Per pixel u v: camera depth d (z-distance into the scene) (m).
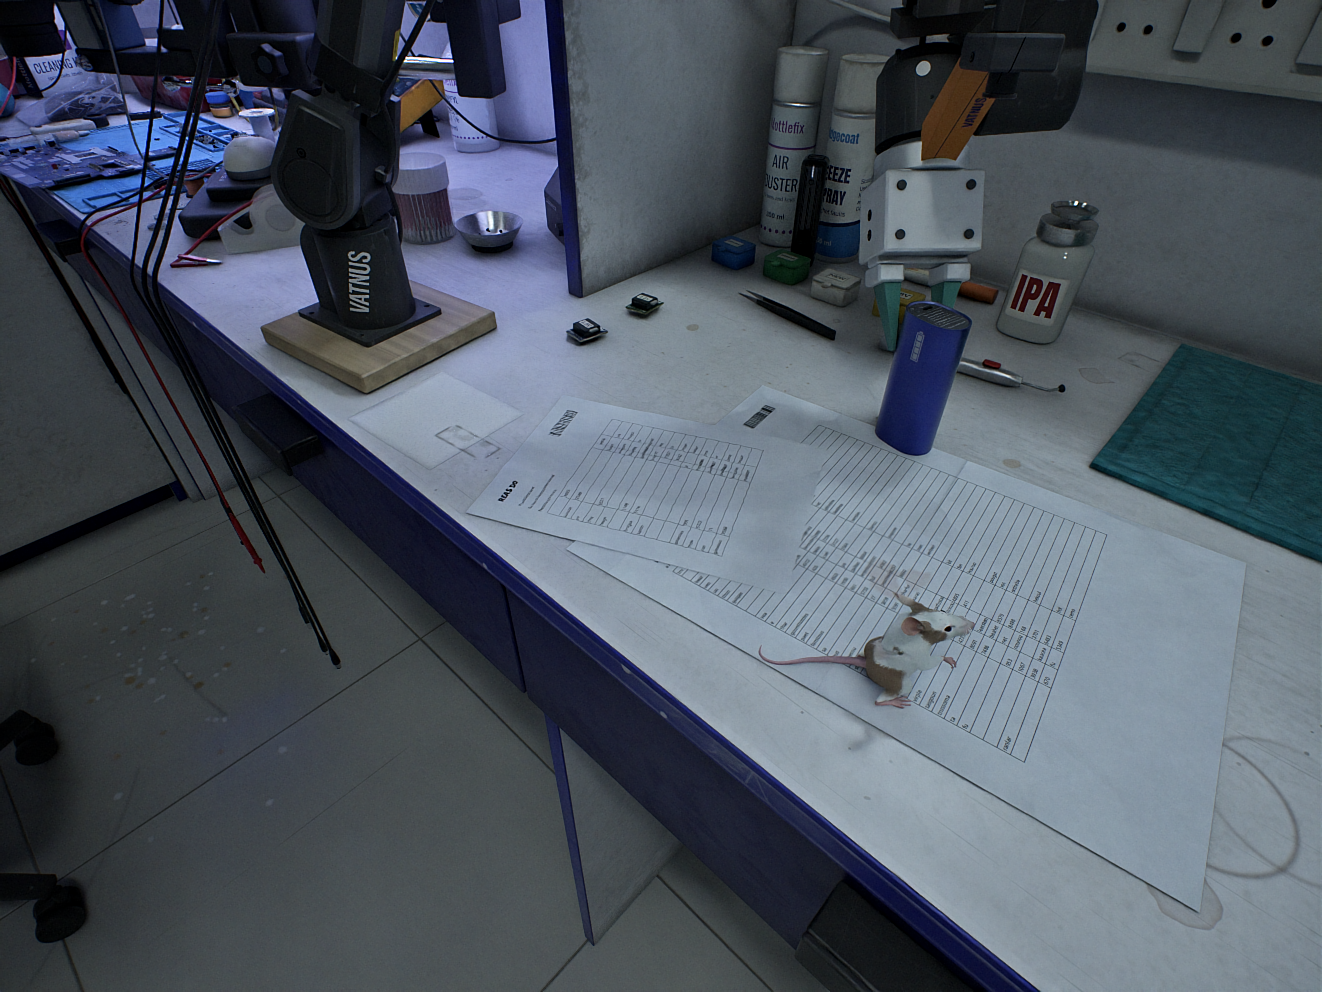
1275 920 0.272
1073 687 0.351
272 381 0.584
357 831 1.040
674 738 0.380
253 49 0.749
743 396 0.557
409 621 1.344
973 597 0.396
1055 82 0.418
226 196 0.811
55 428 1.348
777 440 0.509
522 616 0.454
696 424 0.524
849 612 0.387
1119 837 0.295
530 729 1.171
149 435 1.476
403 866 1.003
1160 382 0.570
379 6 0.447
